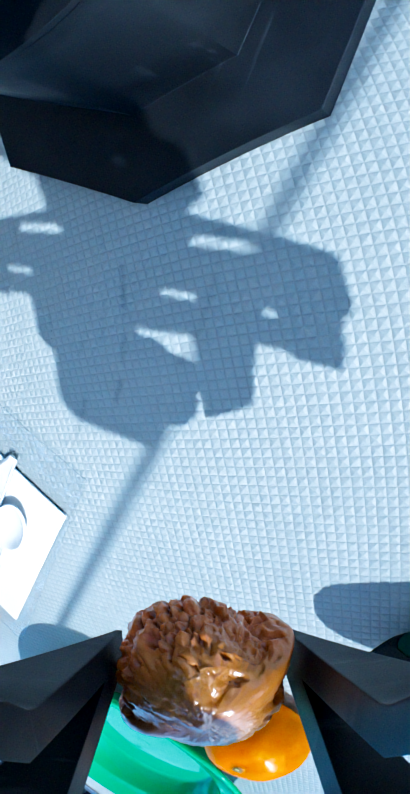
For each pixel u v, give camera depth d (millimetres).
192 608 100
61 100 160
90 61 128
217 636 91
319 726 81
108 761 367
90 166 195
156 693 84
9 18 106
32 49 112
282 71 140
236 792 241
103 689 94
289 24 131
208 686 84
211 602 105
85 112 188
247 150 165
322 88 136
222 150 163
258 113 151
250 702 83
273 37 136
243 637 97
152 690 85
